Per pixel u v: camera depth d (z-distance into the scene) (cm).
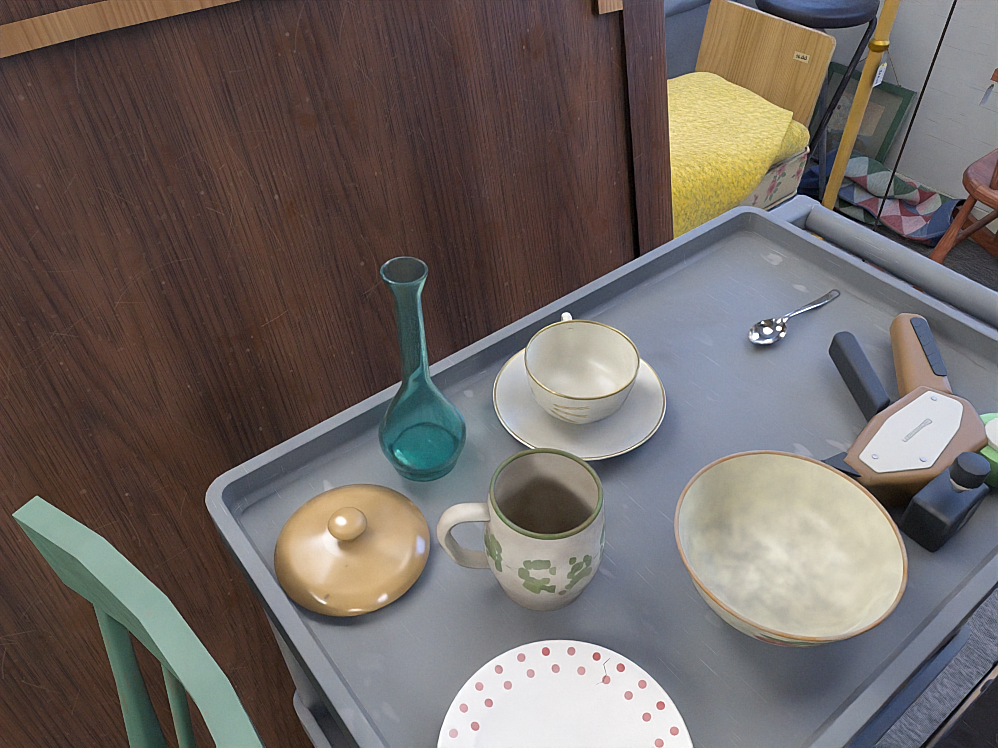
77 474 80.8
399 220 92.8
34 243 71.1
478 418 69.6
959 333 74.7
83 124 70.1
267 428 92.2
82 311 75.6
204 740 103.1
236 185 80.1
